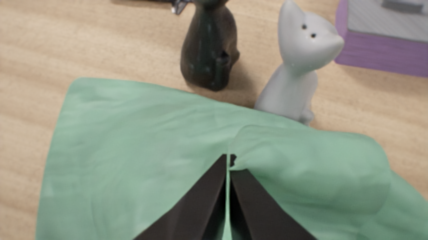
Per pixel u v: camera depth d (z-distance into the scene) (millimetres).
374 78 301
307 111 246
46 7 341
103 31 327
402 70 298
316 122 284
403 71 299
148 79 304
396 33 267
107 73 307
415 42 267
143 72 307
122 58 313
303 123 248
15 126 287
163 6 338
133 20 332
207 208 91
